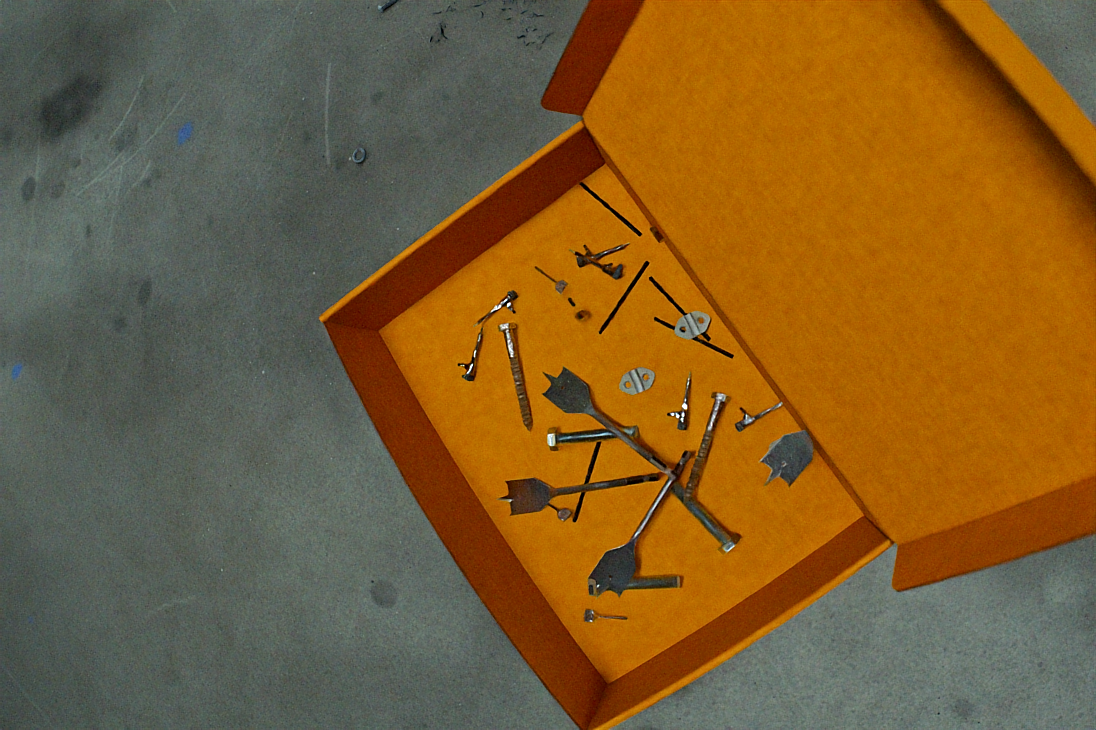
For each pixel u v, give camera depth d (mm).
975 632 507
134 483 622
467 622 558
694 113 453
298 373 627
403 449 525
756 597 521
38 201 724
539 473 580
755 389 576
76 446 640
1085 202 290
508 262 625
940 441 392
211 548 597
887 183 367
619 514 565
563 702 451
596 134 534
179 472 619
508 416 594
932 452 399
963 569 351
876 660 513
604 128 524
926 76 330
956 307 359
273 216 668
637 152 506
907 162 354
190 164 698
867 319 406
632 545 540
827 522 544
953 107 325
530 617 510
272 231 665
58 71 770
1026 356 335
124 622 587
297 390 624
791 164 410
